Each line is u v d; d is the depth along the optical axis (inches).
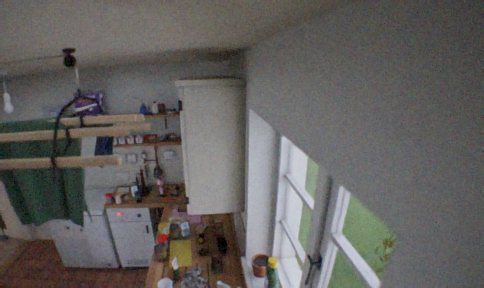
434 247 7.18
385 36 9.27
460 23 5.74
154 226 100.06
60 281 89.50
